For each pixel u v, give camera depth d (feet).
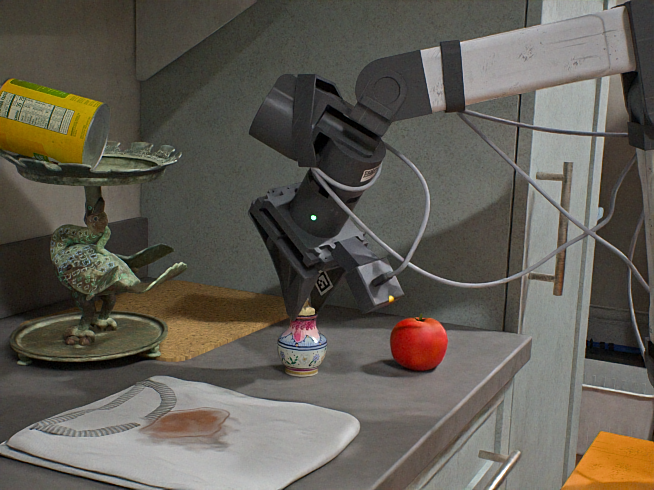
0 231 3.799
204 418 2.627
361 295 2.886
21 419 2.740
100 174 3.016
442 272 3.957
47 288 3.997
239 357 3.394
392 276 2.859
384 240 4.053
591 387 10.013
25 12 3.787
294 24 4.086
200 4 4.222
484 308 3.900
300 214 2.977
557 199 4.375
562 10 4.036
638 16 2.589
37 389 2.993
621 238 14.177
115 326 3.438
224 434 2.591
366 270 2.890
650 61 2.607
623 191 14.060
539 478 4.732
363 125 2.745
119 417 2.633
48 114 3.110
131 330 3.468
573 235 4.818
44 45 3.903
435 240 3.949
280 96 2.819
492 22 3.704
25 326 3.454
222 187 4.377
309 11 4.045
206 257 4.477
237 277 4.416
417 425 2.799
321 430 2.619
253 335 3.678
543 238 4.203
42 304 3.981
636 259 14.127
